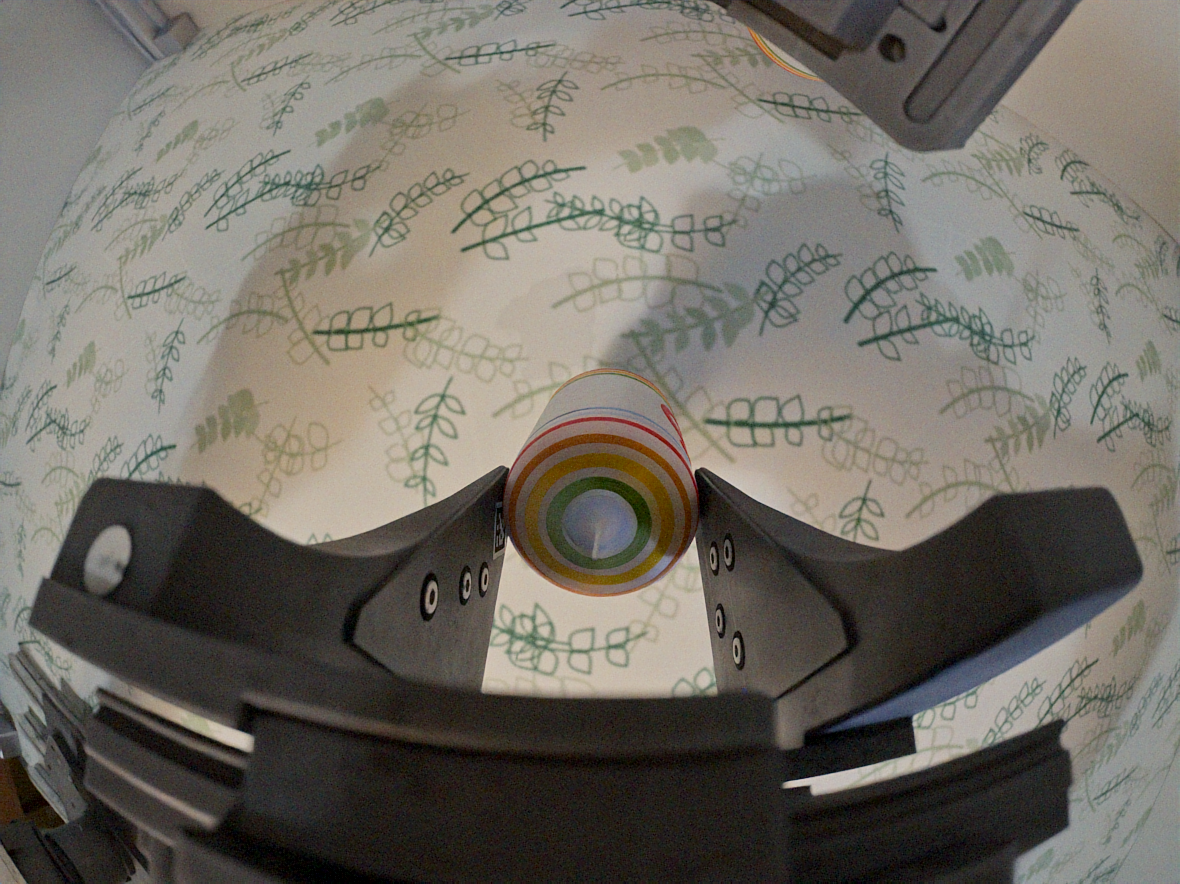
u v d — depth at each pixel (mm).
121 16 221
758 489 227
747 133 254
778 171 250
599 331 240
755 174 250
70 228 284
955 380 230
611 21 272
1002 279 237
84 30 196
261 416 242
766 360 235
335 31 288
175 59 309
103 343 259
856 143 252
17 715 199
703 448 231
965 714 204
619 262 245
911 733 61
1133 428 219
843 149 251
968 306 235
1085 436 221
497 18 277
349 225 256
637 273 244
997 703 203
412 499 233
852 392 232
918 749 203
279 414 242
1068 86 196
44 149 232
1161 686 185
